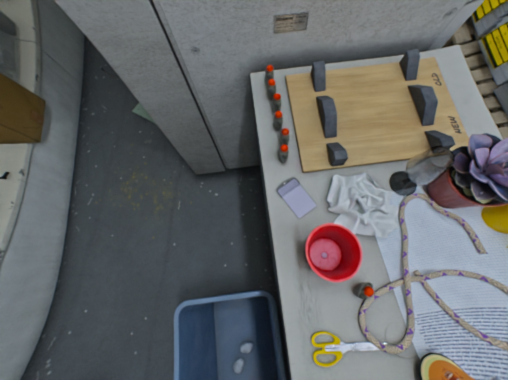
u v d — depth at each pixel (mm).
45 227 1390
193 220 1513
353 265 508
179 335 890
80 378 1297
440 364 489
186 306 936
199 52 703
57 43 1706
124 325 1349
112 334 1339
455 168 507
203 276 1415
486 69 1615
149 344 1319
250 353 1291
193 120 1001
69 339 1344
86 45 1945
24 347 1307
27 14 1598
